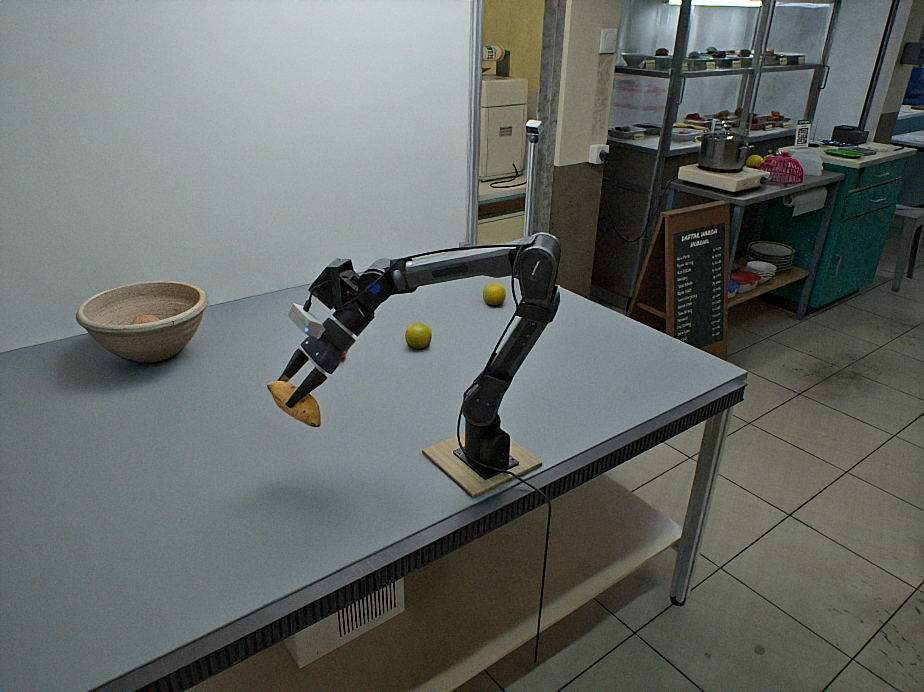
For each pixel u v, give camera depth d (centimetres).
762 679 172.1
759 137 370.5
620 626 185.9
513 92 274.4
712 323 293.4
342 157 193.7
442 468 122.7
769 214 375.6
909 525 224.8
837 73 436.8
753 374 315.3
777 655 178.6
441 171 216.1
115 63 152.0
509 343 112.0
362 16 181.8
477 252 107.5
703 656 177.8
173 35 156.8
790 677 172.8
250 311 183.8
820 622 188.5
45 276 159.6
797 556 211.0
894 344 346.7
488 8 296.9
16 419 135.1
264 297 192.6
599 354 165.3
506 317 183.6
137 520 109.9
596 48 257.0
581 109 264.1
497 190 272.0
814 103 395.5
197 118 166.6
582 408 143.1
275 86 175.0
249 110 173.3
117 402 141.5
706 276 285.0
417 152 208.1
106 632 90.5
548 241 105.5
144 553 103.4
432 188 216.5
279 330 173.7
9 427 132.6
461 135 215.5
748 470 249.8
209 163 172.3
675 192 314.9
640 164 341.7
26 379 149.2
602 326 179.7
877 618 190.2
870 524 224.9
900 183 374.0
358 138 194.5
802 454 259.4
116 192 162.0
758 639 183.0
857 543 216.7
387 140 200.3
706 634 184.1
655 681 171.0
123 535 106.8
